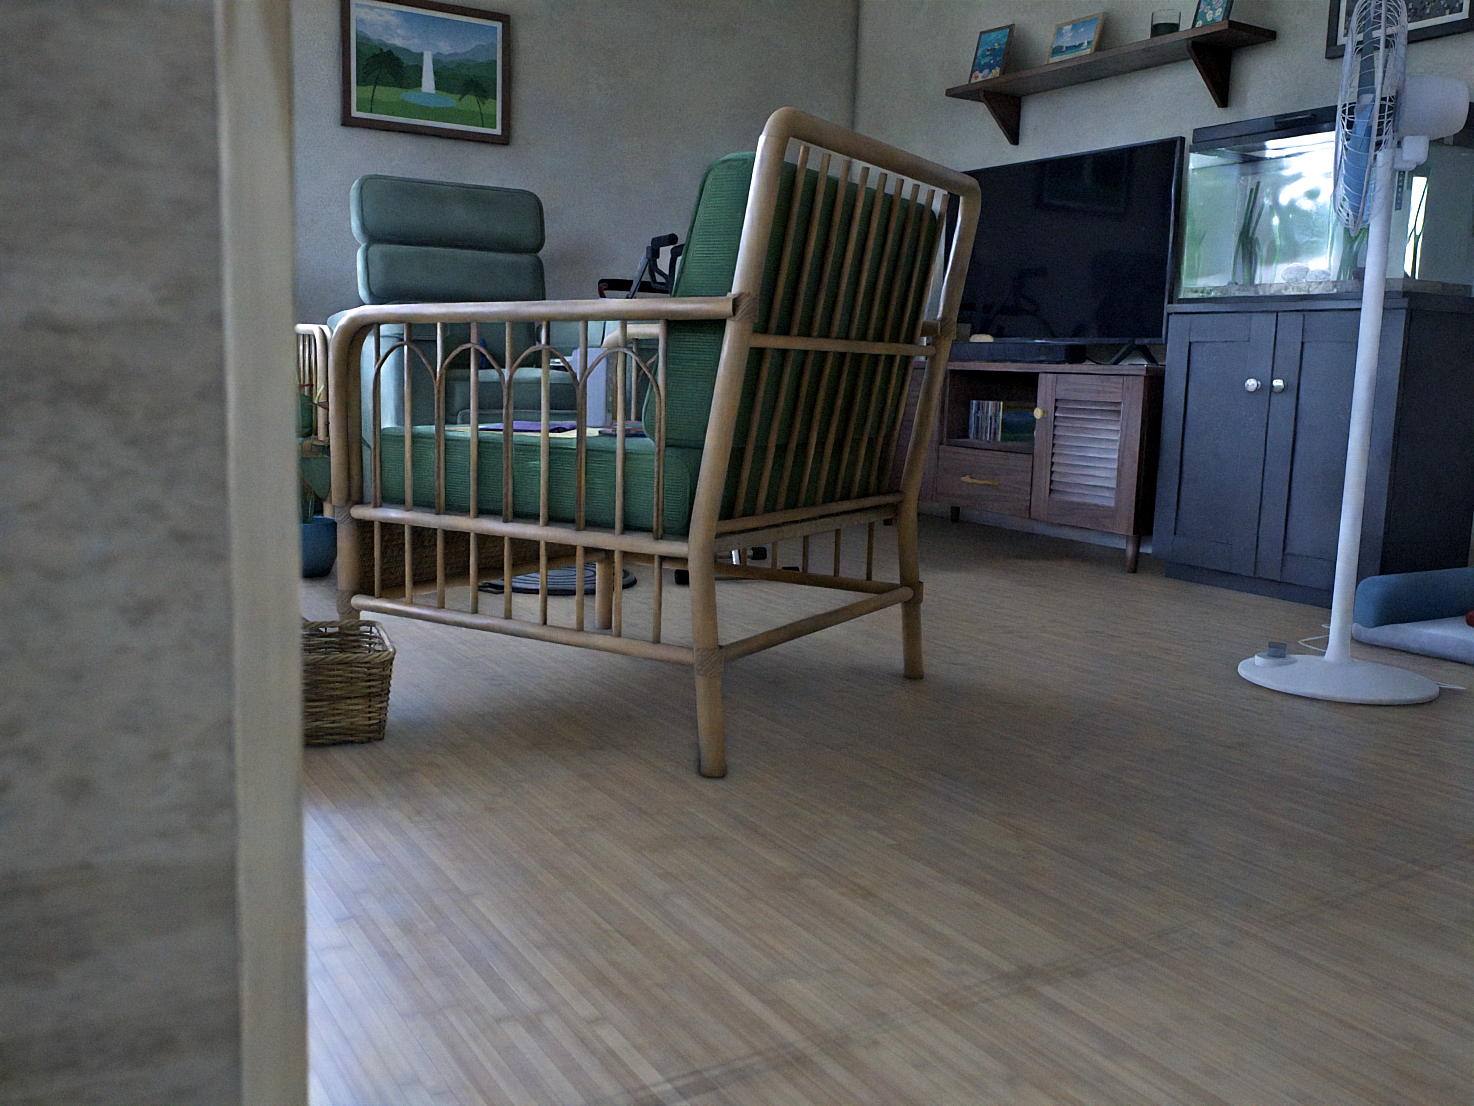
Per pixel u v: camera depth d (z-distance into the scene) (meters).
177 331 0.362
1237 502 3.236
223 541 0.376
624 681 2.178
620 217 4.691
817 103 5.055
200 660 0.377
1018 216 4.081
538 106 4.477
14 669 0.352
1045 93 4.268
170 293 0.360
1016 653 2.491
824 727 1.938
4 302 0.340
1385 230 2.207
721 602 2.927
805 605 2.923
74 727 0.362
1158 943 1.234
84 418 0.353
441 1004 1.075
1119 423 3.495
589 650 2.402
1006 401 4.120
